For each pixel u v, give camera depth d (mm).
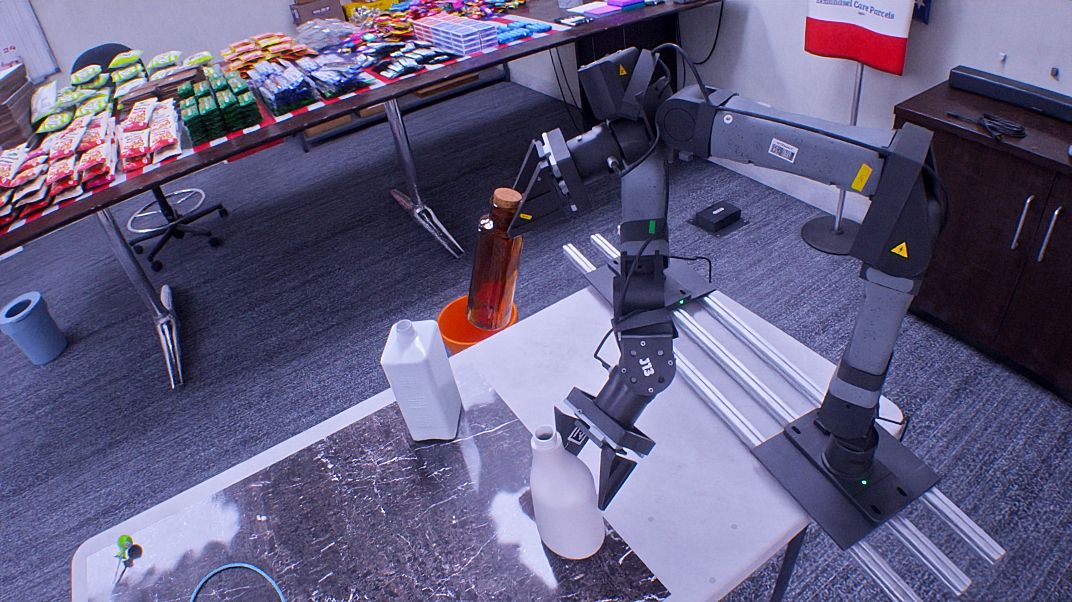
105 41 3451
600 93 655
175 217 3207
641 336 623
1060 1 1464
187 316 2648
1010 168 1482
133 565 802
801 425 824
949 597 1247
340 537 817
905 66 2021
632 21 2200
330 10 3845
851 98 2283
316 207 3357
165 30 3632
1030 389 1676
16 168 1542
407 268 2712
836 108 2366
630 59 649
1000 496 1421
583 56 3383
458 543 790
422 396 875
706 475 825
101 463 1958
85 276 3133
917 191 486
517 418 958
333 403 2078
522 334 1122
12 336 2379
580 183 671
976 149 1550
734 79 2781
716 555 727
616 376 697
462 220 2995
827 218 2558
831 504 728
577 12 2418
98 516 1765
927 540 668
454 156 3648
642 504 803
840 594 1315
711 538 747
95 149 1641
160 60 2389
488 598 722
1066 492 1379
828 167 544
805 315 2113
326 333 2406
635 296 686
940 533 1381
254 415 2075
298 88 1870
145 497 1817
